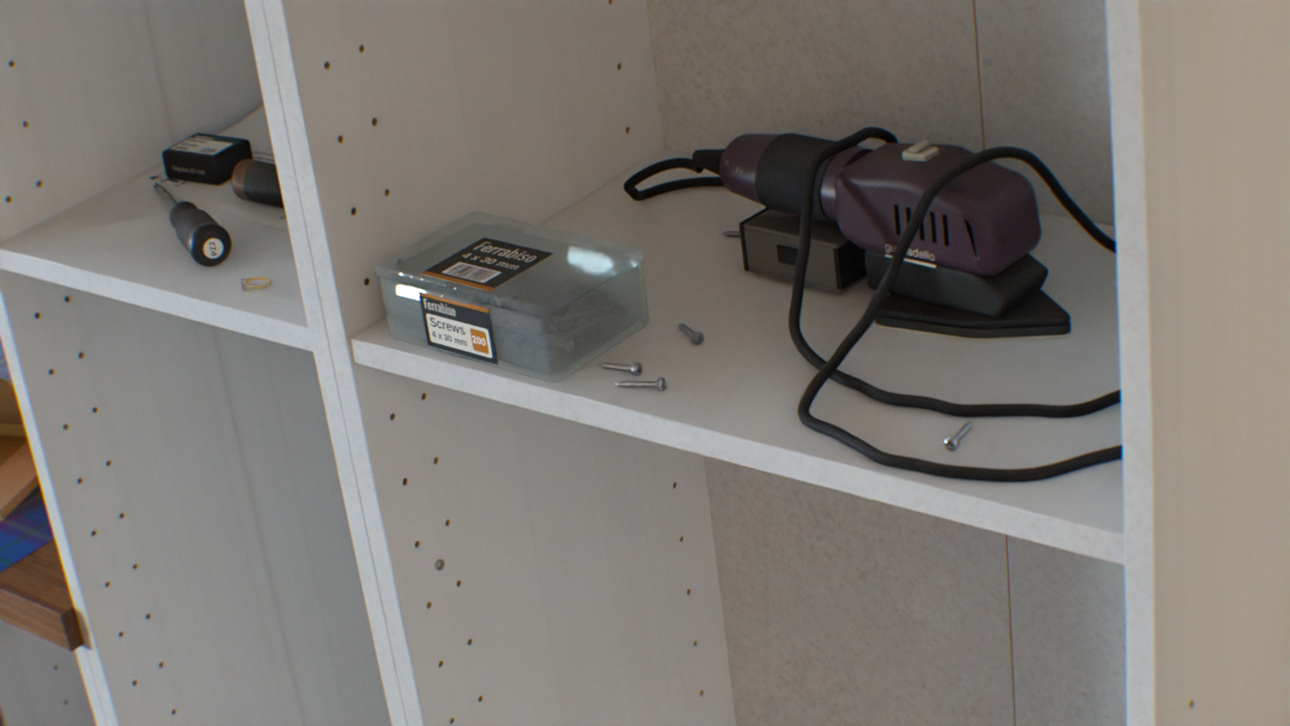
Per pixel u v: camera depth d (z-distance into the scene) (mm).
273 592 2042
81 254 1682
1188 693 1211
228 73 1882
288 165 1442
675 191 1635
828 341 1388
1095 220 1495
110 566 1880
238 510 1988
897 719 1820
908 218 1364
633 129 1680
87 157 1780
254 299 1561
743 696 1928
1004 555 1673
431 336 1442
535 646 1704
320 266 1465
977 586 1703
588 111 1634
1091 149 1473
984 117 1517
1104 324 1361
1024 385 1305
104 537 1869
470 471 1606
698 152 1503
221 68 1875
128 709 1925
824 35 1573
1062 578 1646
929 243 1358
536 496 1671
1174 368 1110
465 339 1420
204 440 1940
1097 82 1448
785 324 1417
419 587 1586
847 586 1792
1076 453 1227
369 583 1583
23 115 1722
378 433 1523
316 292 1480
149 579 1918
